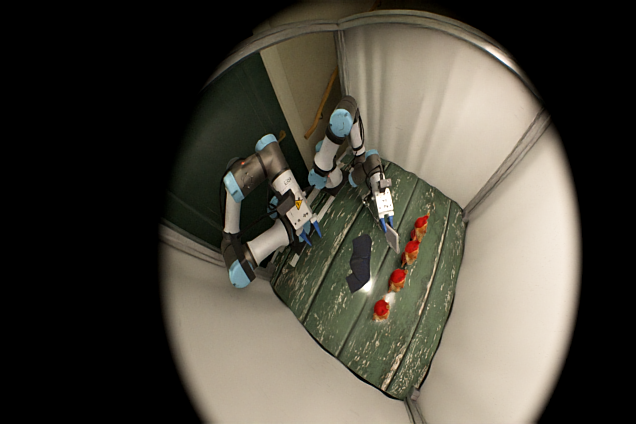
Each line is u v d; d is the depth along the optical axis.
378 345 0.443
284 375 0.204
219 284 0.201
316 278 0.521
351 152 0.738
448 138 0.389
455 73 0.176
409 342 0.441
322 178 0.436
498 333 0.182
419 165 0.609
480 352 0.216
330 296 0.500
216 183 0.279
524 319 0.122
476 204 0.485
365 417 0.234
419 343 0.437
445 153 0.454
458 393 0.210
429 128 0.415
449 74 0.191
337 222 0.594
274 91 0.326
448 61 0.158
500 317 0.199
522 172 0.183
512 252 0.211
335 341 0.449
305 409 0.162
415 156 0.582
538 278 0.110
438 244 0.550
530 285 0.130
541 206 0.112
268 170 0.195
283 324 0.362
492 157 0.299
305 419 0.141
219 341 0.109
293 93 0.436
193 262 0.124
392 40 0.176
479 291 0.328
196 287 0.109
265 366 0.180
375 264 0.533
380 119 0.512
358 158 0.468
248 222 0.565
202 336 0.076
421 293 0.493
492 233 0.337
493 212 0.346
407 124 0.460
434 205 0.613
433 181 0.624
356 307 0.487
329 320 0.473
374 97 0.418
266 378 0.158
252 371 0.141
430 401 0.287
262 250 0.270
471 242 0.487
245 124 0.296
